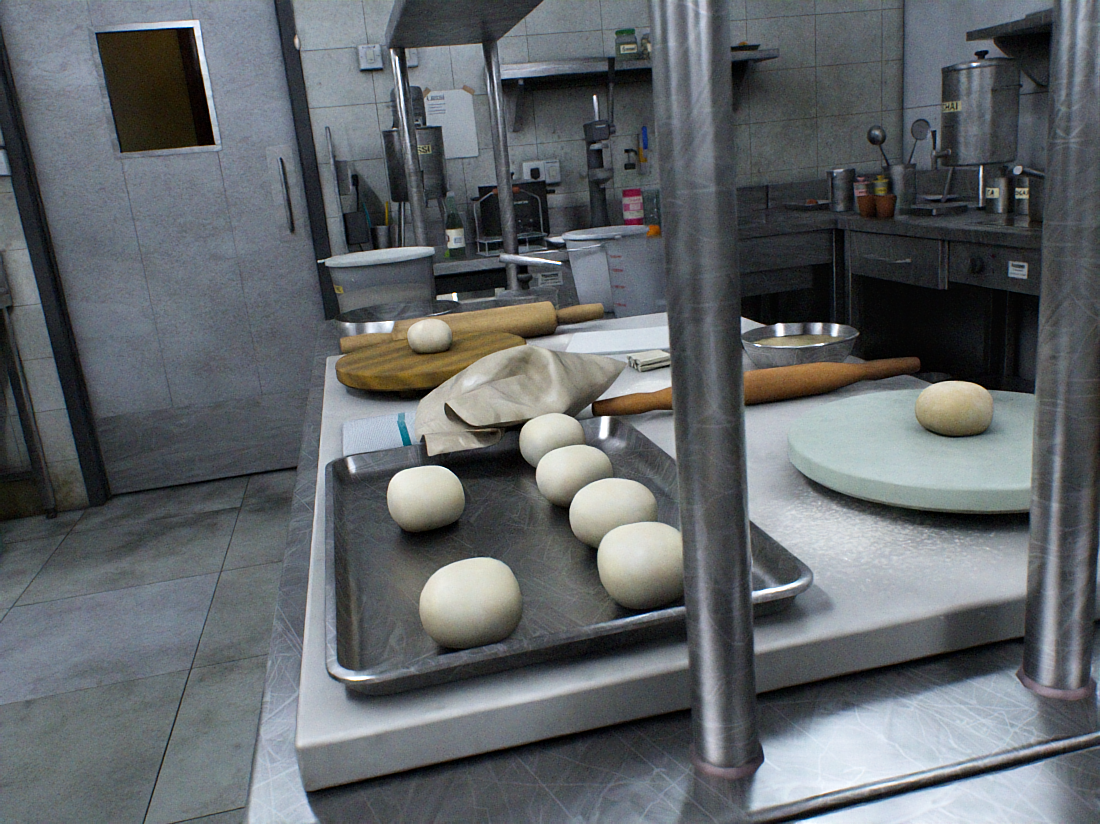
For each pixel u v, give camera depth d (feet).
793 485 2.394
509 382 2.896
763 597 1.686
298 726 1.552
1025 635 1.632
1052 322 1.454
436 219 11.900
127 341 11.686
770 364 3.438
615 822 1.397
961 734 1.522
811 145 12.764
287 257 11.864
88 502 11.797
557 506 2.392
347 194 10.473
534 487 2.546
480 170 11.874
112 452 11.963
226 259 11.710
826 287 13.324
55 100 10.883
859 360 3.608
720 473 1.344
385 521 2.403
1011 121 9.635
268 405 12.252
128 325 11.644
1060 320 1.442
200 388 12.016
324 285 11.767
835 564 1.938
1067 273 1.418
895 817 1.354
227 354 11.988
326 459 2.998
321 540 2.331
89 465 11.667
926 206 10.058
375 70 11.318
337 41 11.149
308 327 12.129
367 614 1.905
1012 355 11.301
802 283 10.983
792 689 1.690
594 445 2.861
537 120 11.881
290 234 11.800
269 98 11.375
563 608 1.851
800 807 1.401
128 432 11.947
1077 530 1.513
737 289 1.298
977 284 8.444
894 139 13.009
